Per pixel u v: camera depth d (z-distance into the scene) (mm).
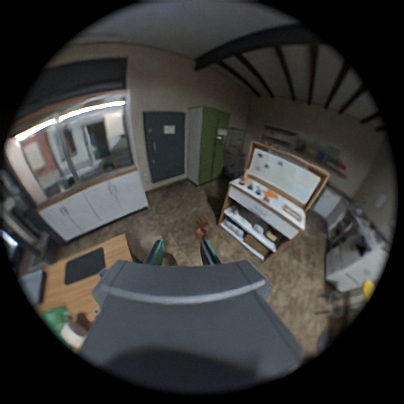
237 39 440
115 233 1343
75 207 883
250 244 1241
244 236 1407
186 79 1334
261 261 1131
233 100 2300
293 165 787
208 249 96
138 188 1551
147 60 743
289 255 1138
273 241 1011
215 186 2711
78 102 410
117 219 1533
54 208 612
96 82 574
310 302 455
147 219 1685
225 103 2220
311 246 1166
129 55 534
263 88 1781
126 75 788
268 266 1065
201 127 1761
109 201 1280
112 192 1263
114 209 1395
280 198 962
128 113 902
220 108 2235
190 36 472
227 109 2382
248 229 1179
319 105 1062
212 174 2712
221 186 2731
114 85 875
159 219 1715
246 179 1163
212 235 1531
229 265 55
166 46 641
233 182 1167
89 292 198
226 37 445
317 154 1676
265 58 659
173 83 1273
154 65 866
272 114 2363
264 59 692
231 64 1116
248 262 56
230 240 1459
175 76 1192
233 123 2839
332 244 943
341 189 1301
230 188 1193
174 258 1195
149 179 2129
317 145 1630
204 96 1790
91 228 1180
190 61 1083
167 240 1406
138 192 1584
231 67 1225
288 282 805
